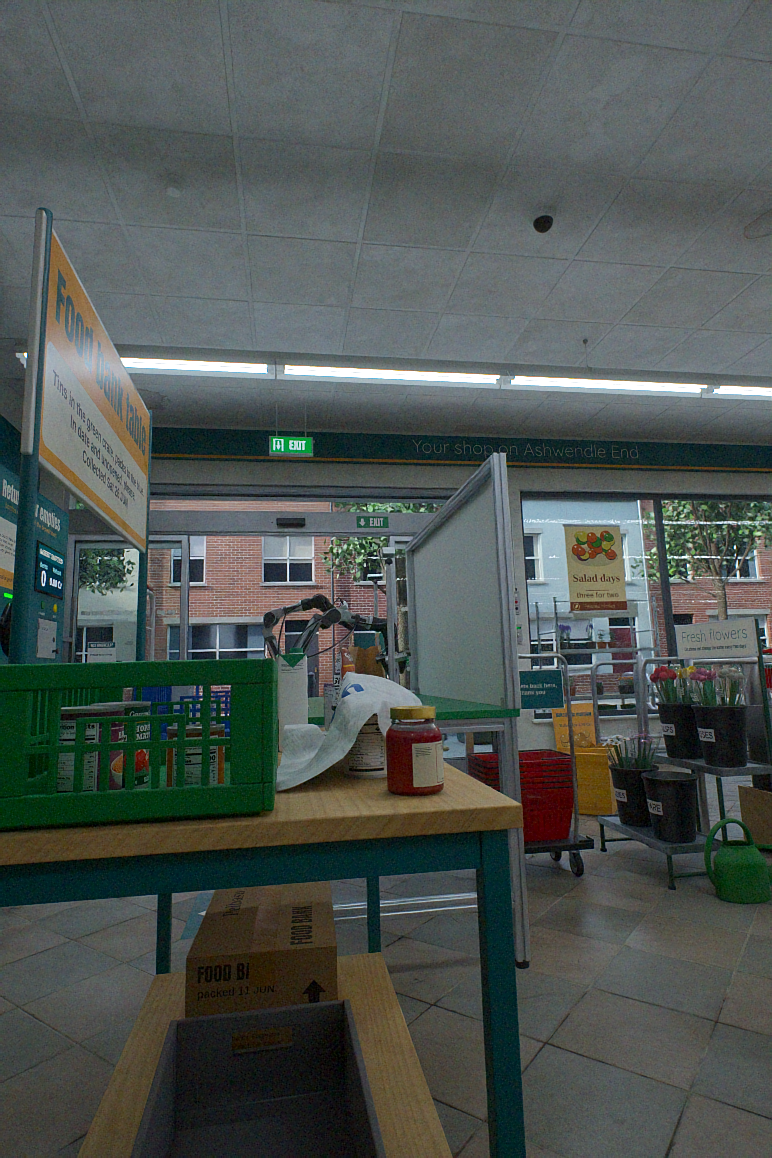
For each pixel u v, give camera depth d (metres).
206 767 0.672
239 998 1.157
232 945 1.207
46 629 3.265
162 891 0.648
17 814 0.636
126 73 2.367
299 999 1.169
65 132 2.613
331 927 1.280
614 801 3.993
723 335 4.397
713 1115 1.303
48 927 2.402
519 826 0.698
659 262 3.575
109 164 2.783
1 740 0.645
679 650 3.401
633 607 6.493
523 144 2.741
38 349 0.889
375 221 3.183
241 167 2.822
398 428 5.909
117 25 2.193
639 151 2.797
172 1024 1.027
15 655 0.820
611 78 2.445
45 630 3.251
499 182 2.959
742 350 4.618
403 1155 0.958
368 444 5.912
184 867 0.655
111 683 0.670
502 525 2.184
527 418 5.769
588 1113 1.320
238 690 0.689
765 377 4.541
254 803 0.673
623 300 3.938
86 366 1.104
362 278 3.642
